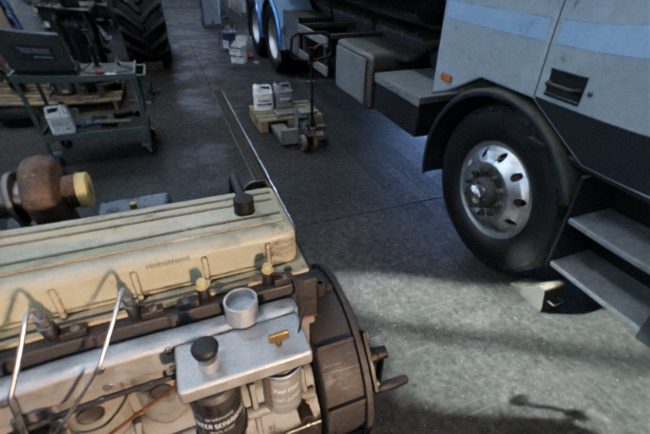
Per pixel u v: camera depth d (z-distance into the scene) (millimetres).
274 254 830
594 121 1777
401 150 4441
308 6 6464
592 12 1721
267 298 817
